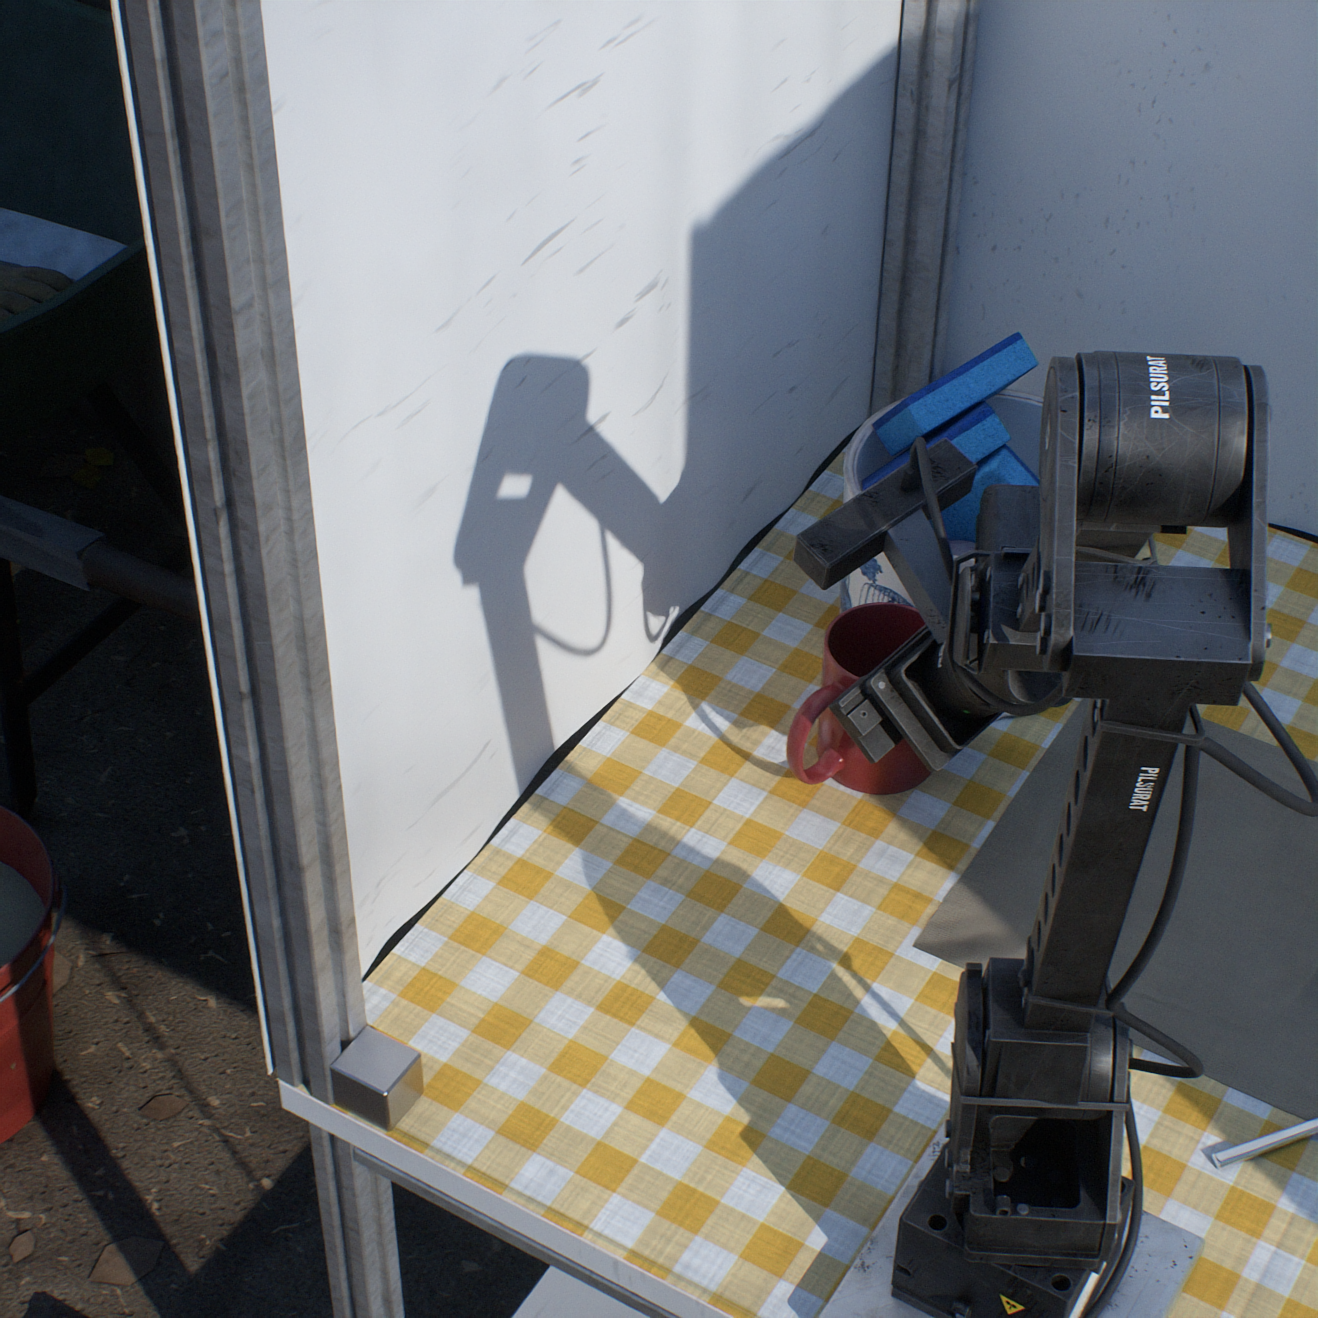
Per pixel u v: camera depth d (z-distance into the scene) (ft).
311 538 4.015
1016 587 4.472
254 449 3.782
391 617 4.647
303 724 4.264
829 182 5.709
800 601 5.918
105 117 8.691
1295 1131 4.768
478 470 4.728
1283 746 3.694
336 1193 5.115
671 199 5.034
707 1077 4.881
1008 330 6.237
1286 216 5.625
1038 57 5.744
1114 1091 4.153
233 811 4.402
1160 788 3.431
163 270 3.642
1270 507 6.118
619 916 5.186
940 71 5.721
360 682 4.642
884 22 5.657
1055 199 5.940
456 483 4.657
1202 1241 4.549
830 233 5.827
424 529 4.621
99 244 8.808
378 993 5.029
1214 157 5.653
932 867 5.294
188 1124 7.757
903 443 5.563
